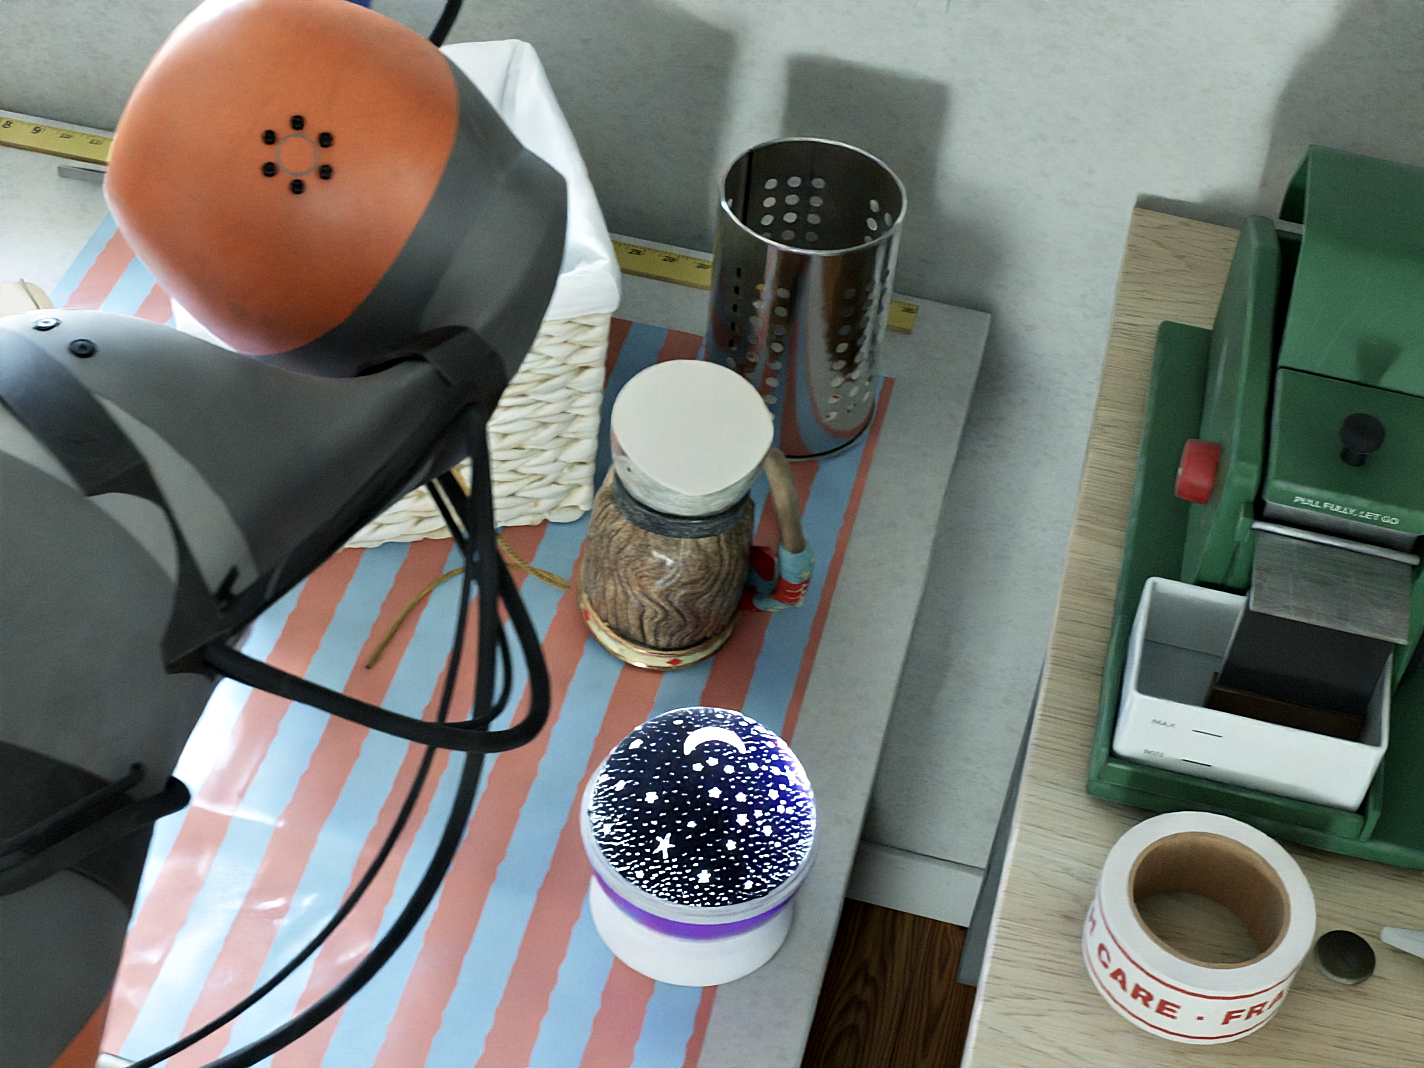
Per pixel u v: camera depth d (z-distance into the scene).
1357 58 1.454
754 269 1.443
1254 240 1.290
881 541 1.501
